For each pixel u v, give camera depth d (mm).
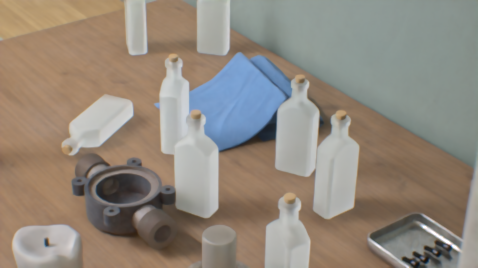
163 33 1631
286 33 1556
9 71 1497
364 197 1213
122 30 1638
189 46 1588
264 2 1579
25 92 1438
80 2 1917
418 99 1349
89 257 1097
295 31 1534
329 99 1438
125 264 1087
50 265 980
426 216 1149
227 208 1186
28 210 1174
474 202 208
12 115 1377
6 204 1185
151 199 1123
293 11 1522
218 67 1523
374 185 1237
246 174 1254
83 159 1200
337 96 1446
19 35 1614
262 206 1192
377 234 1127
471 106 1269
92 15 1863
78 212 1173
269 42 1603
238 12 1651
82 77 1484
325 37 1476
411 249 1118
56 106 1403
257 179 1244
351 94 1467
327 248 1120
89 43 1591
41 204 1186
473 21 1221
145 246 1116
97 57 1546
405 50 1340
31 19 1841
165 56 1554
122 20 1675
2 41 1591
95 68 1512
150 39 1609
